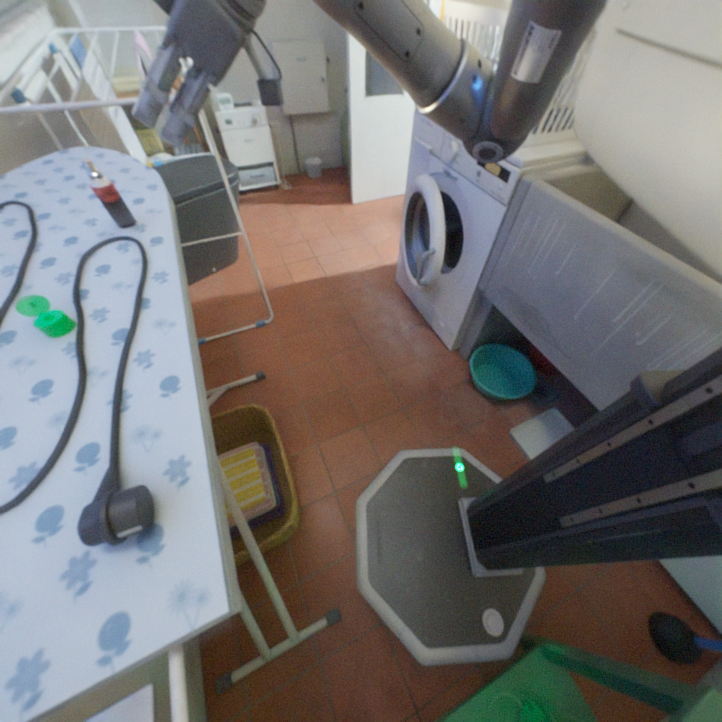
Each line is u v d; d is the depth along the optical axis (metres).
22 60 1.045
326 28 2.052
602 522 0.353
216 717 0.765
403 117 2.023
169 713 0.653
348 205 2.331
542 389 1.380
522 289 0.941
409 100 1.963
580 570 0.975
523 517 0.527
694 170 0.084
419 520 0.813
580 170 0.851
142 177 0.611
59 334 0.358
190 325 0.388
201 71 0.322
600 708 0.795
